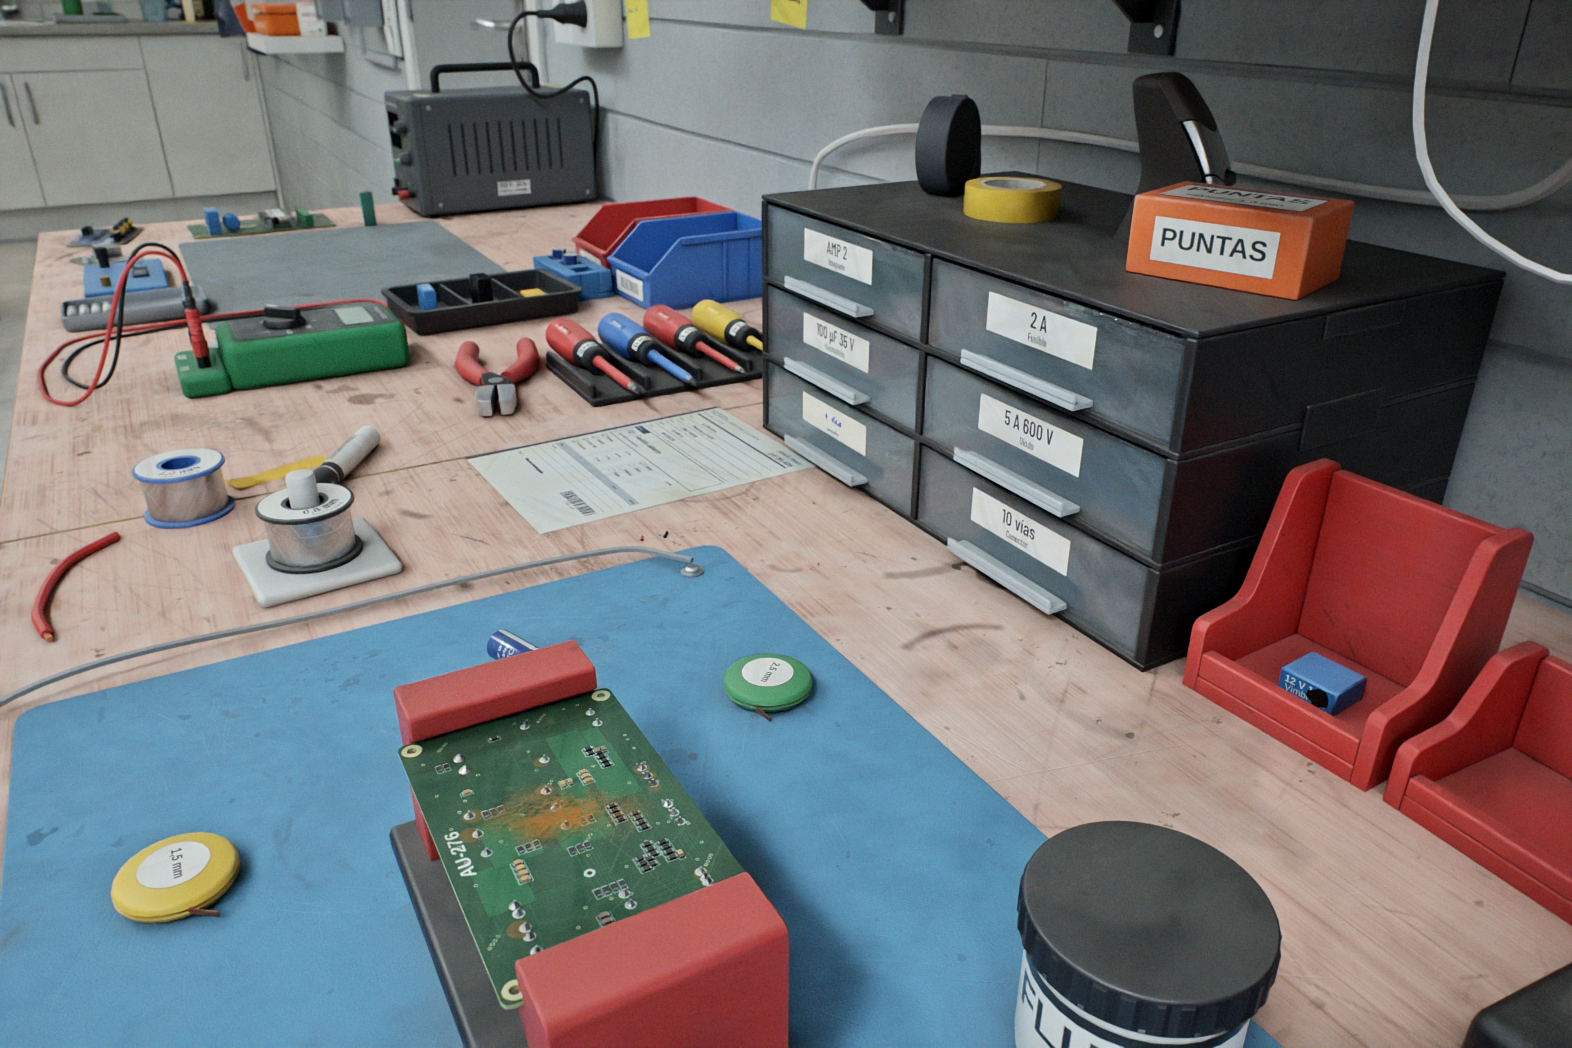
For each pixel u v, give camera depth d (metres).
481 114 1.620
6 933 0.414
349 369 0.991
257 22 3.512
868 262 0.711
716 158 1.431
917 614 0.629
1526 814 0.467
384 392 0.959
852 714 0.540
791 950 0.409
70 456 0.829
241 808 0.477
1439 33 0.631
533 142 1.673
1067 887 0.346
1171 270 0.582
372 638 0.600
